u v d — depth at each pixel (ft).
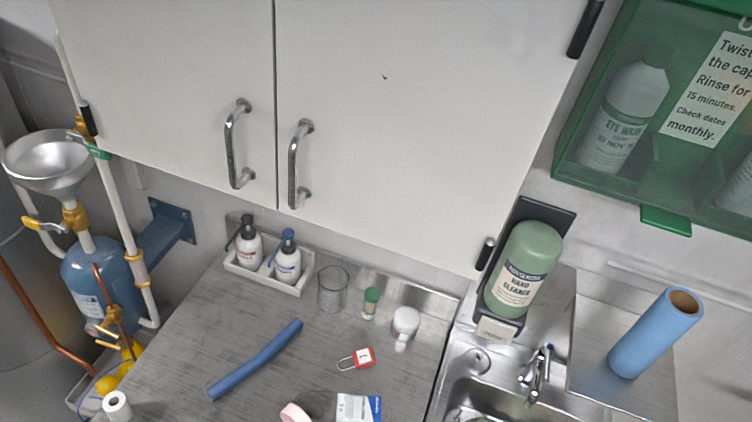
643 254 3.012
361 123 1.728
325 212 2.092
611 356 3.017
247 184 2.135
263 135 1.916
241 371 3.426
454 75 1.499
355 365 3.607
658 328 2.655
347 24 1.502
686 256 2.922
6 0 3.324
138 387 3.346
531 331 3.808
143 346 4.940
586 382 2.947
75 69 2.010
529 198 2.983
